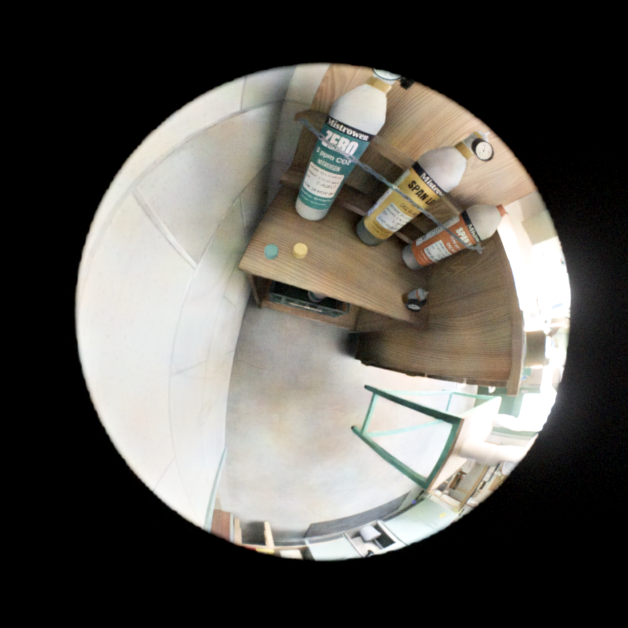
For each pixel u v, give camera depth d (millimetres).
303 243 353
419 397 1126
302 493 662
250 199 335
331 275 364
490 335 271
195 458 220
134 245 69
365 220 361
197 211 158
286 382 809
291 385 815
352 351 968
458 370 346
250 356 769
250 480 583
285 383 807
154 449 80
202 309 292
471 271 364
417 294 374
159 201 77
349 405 906
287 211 353
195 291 242
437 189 181
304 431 786
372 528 609
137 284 90
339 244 386
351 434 876
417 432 1081
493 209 158
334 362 919
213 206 193
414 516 620
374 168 286
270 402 760
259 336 802
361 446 882
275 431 732
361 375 965
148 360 120
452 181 150
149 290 113
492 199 186
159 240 106
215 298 356
